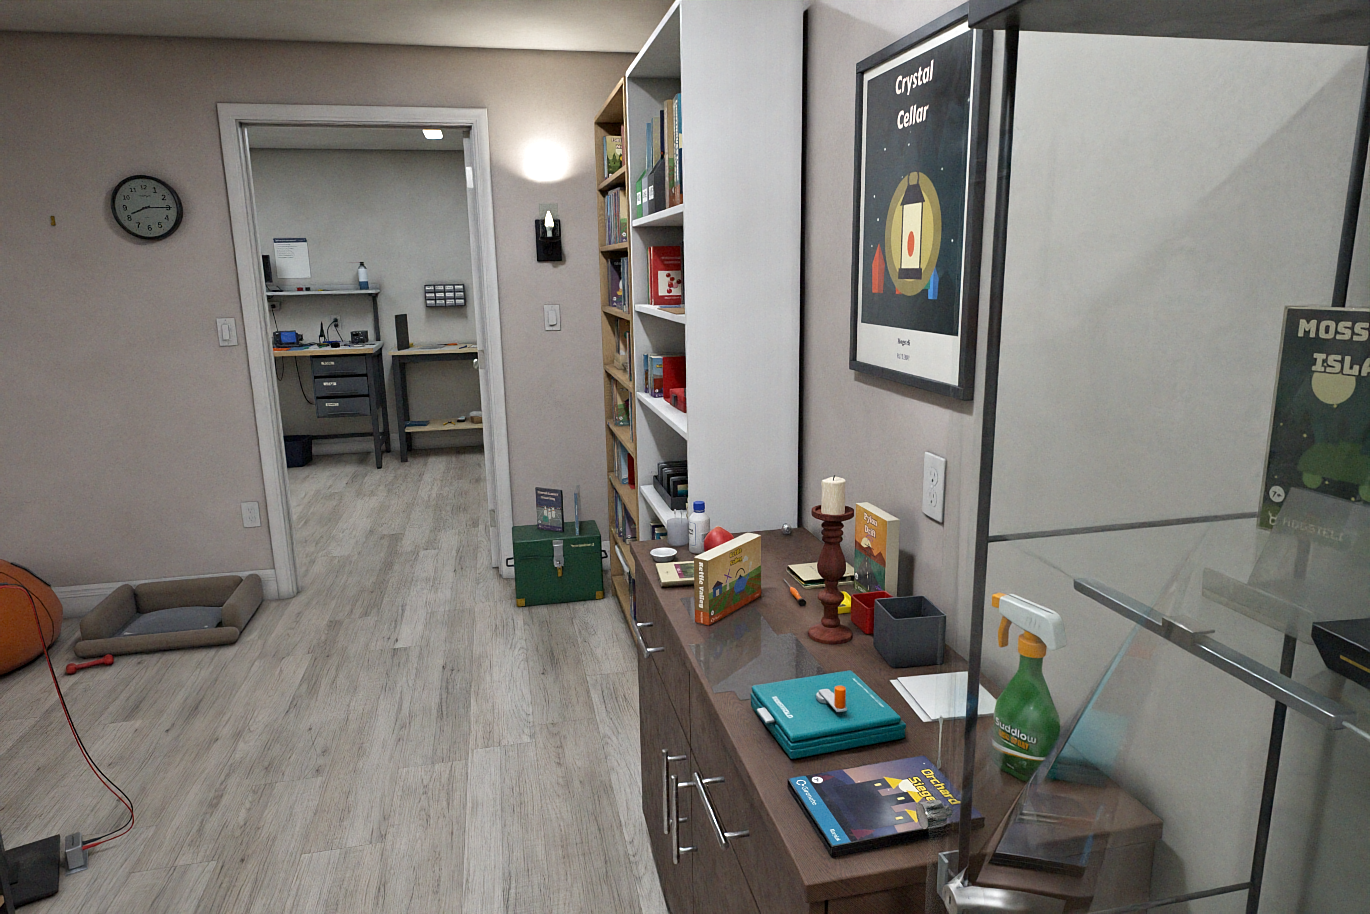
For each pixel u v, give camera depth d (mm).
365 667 3208
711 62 1917
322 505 5449
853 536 1895
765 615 1606
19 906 2020
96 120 3381
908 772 1079
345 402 6295
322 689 3045
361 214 6675
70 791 2467
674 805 1486
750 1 1908
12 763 2615
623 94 2701
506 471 3997
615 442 3624
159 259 3527
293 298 6693
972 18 627
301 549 4589
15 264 3421
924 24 1458
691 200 1969
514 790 2435
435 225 6807
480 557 4412
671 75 2609
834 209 1884
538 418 3996
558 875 2091
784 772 1109
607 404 3679
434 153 6698
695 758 1497
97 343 3541
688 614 1617
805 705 1200
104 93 3368
